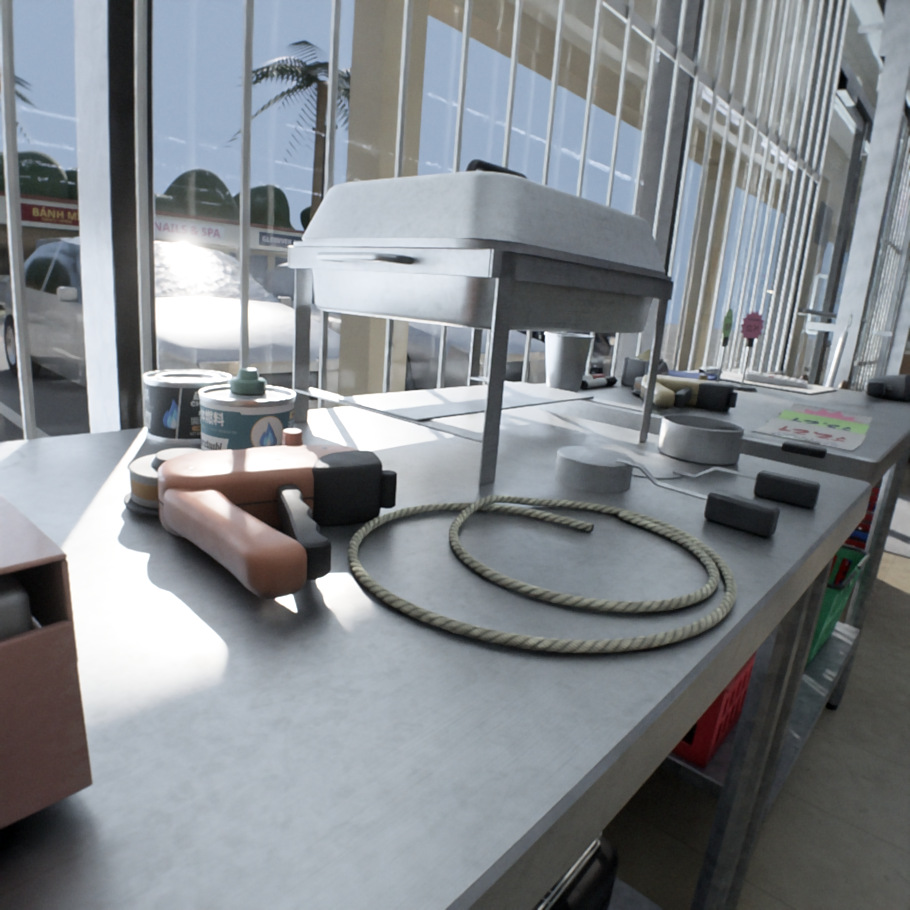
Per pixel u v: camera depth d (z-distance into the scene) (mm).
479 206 518
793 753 1101
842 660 1427
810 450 660
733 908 998
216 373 666
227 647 280
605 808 238
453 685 267
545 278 557
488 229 512
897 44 2373
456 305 548
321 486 422
